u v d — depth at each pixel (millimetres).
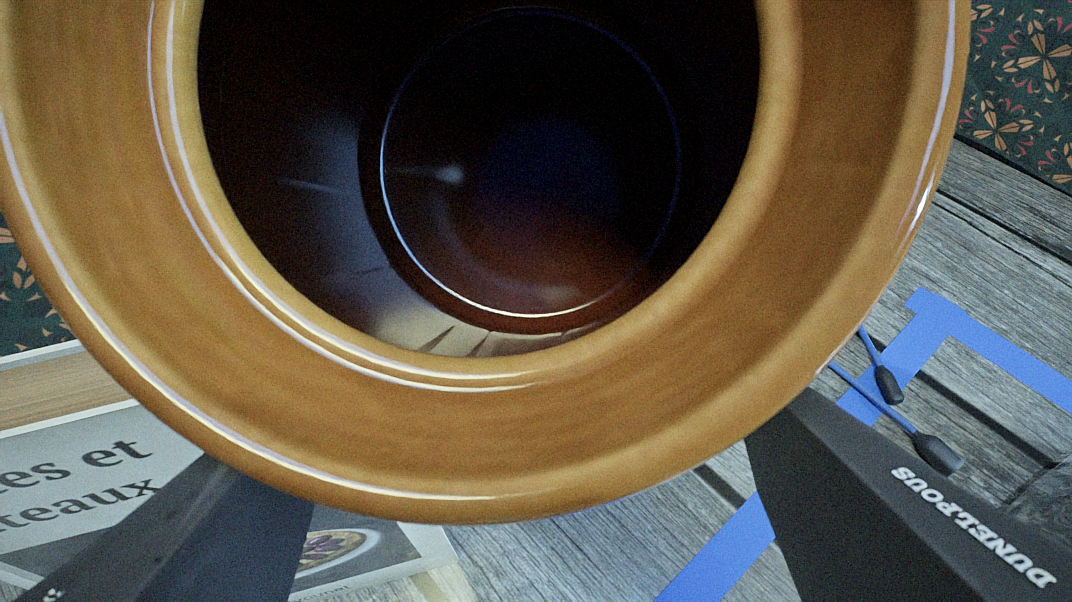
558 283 211
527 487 69
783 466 86
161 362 70
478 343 176
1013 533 60
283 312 83
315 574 306
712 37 147
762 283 74
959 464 360
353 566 311
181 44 81
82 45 73
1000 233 476
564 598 339
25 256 67
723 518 360
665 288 82
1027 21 457
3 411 169
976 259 462
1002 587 55
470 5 195
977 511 63
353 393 80
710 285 80
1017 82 486
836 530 75
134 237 75
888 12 65
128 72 77
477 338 183
